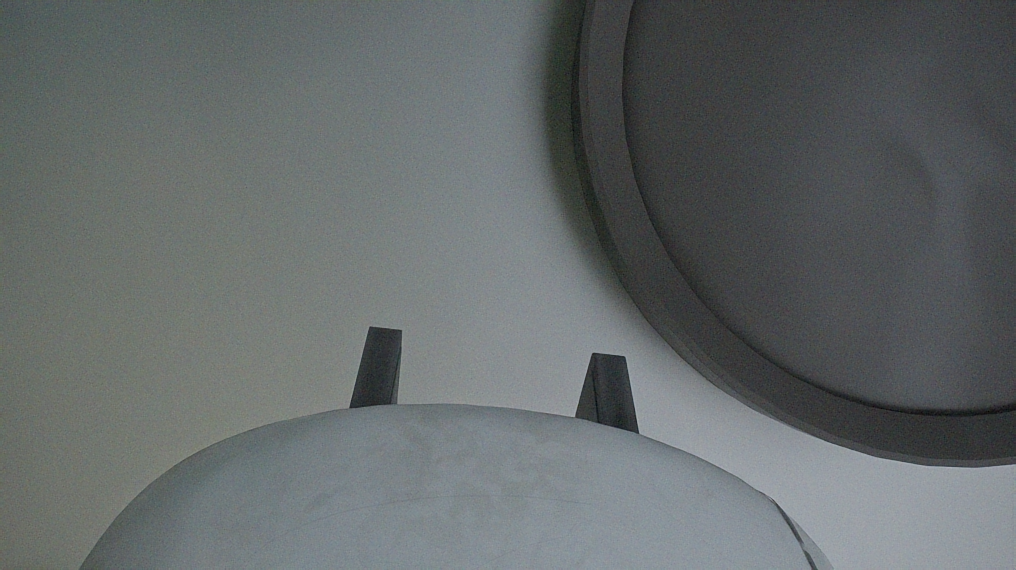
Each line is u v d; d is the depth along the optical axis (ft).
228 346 0.666
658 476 0.209
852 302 0.620
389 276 0.669
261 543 0.179
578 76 0.607
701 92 0.621
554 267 0.670
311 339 0.667
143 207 0.667
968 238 0.622
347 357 0.667
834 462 0.671
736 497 0.219
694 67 0.621
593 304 0.670
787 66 0.622
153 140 0.668
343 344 0.668
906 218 0.622
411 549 0.174
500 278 0.670
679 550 0.188
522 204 0.671
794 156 0.621
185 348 0.666
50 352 0.665
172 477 0.218
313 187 0.669
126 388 0.665
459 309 0.669
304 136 0.669
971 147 0.623
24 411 0.664
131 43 0.669
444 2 0.672
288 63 0.670
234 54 0.670
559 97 0.672
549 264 0.670
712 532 0.198
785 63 0.622
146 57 0.669
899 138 0.623
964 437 0.609
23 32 0.668
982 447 0.603
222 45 0.670
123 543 0.201
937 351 0.621
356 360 0.668
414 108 0.671
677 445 0.670
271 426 0.225
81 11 0.669
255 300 0.667
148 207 0.667
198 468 0.214
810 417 0.600
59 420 0.664
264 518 0.186
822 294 0.620
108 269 0.666
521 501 0.187
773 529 0.216
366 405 0.279
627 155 0.618
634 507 0.195
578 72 0.608
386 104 0.671
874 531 0.671
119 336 0.665
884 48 0.623
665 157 0.620
